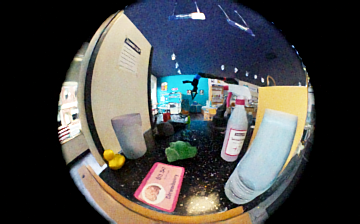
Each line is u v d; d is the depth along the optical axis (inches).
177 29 36.06
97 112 6.25
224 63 107.09
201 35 45.29
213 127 21.30
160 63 112.90
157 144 13.41
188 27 33.62
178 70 159.56
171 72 169.61
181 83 202.42
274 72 57.16
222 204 2.89
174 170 7.53
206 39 51.42
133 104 17.08
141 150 9.51
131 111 16.41
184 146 9.96
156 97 212.97
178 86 205.16
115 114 10.87
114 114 10.58
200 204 3.34
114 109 10.51
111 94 9.16
